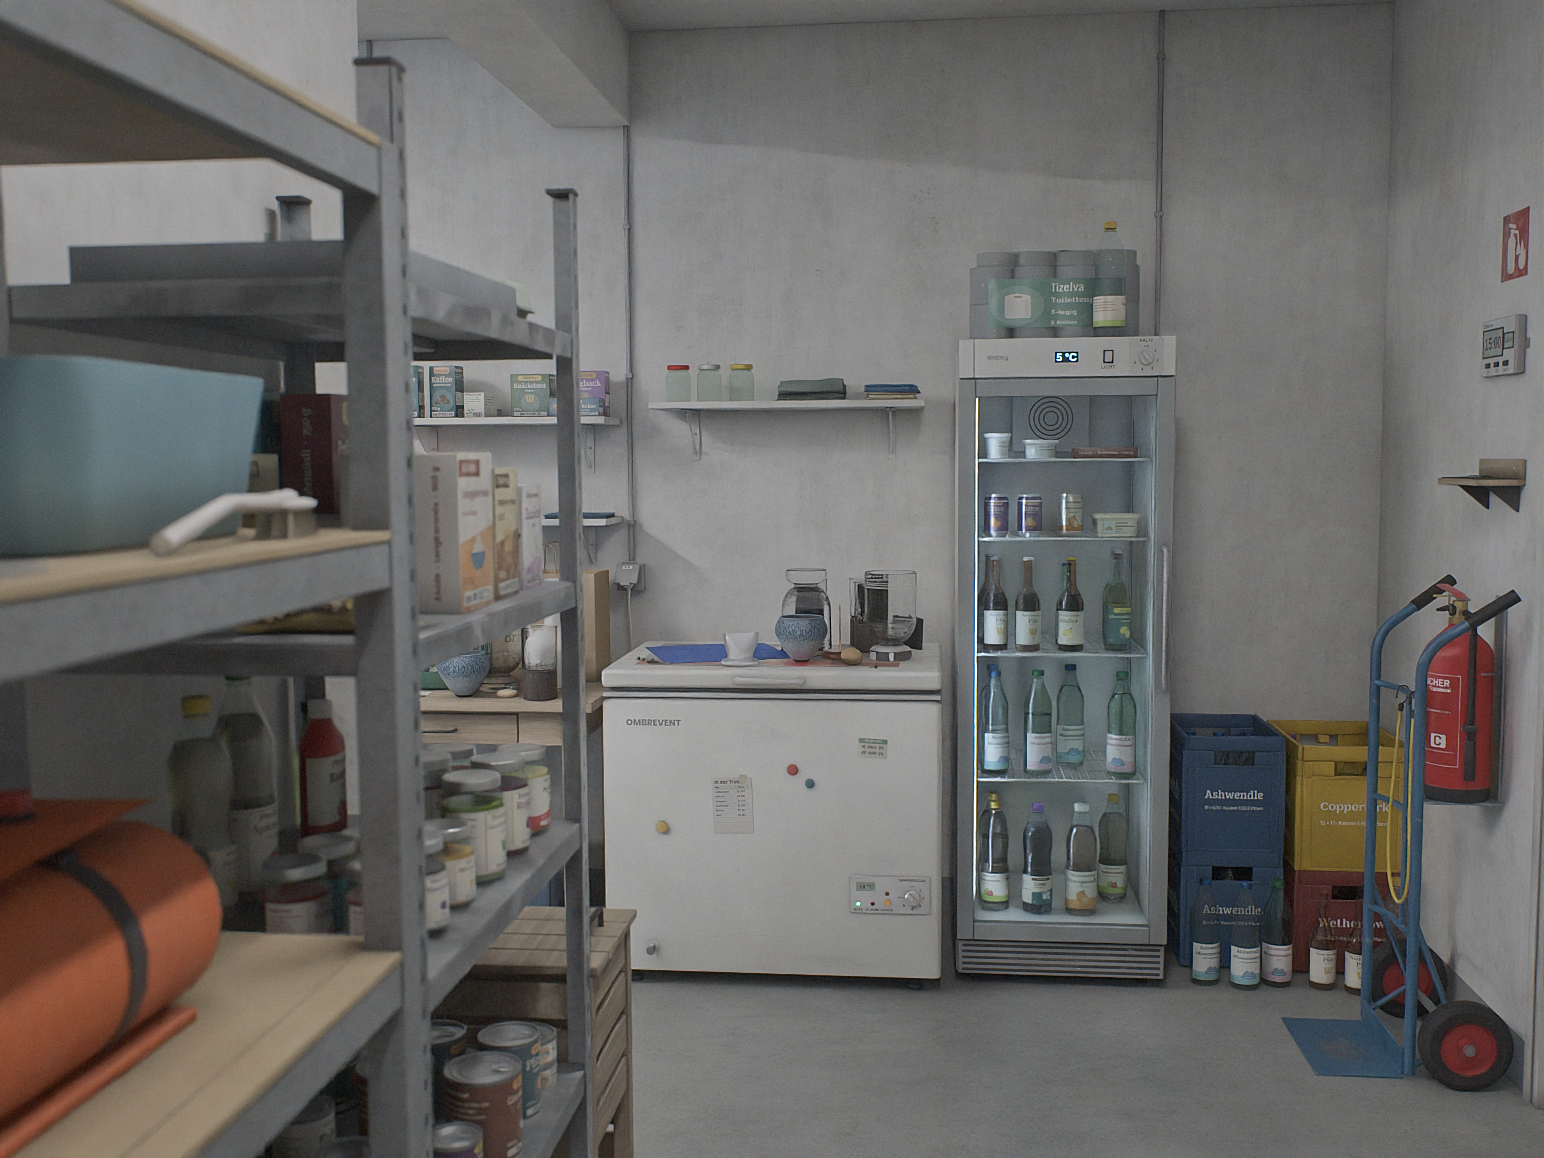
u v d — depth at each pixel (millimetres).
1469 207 3600
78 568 877
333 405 1946
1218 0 4165
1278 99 4252
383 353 1284
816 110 4394
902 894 3856
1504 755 3370
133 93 908
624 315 4507
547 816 2122
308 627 1536
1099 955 3905
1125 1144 3037
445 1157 1801
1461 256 3654
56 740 1649
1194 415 4350
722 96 4420
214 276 1538
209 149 1275
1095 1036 3600
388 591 1302
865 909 3870
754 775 3877
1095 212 4333
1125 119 4302
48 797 1635
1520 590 3280
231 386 1166
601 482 4557
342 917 1675
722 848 3903
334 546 1174
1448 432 3743
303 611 1542
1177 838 4128
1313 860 3992
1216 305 4318
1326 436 4315
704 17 4295
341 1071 2063
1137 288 3882
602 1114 2375
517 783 2004
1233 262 4303
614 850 3935
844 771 3851
